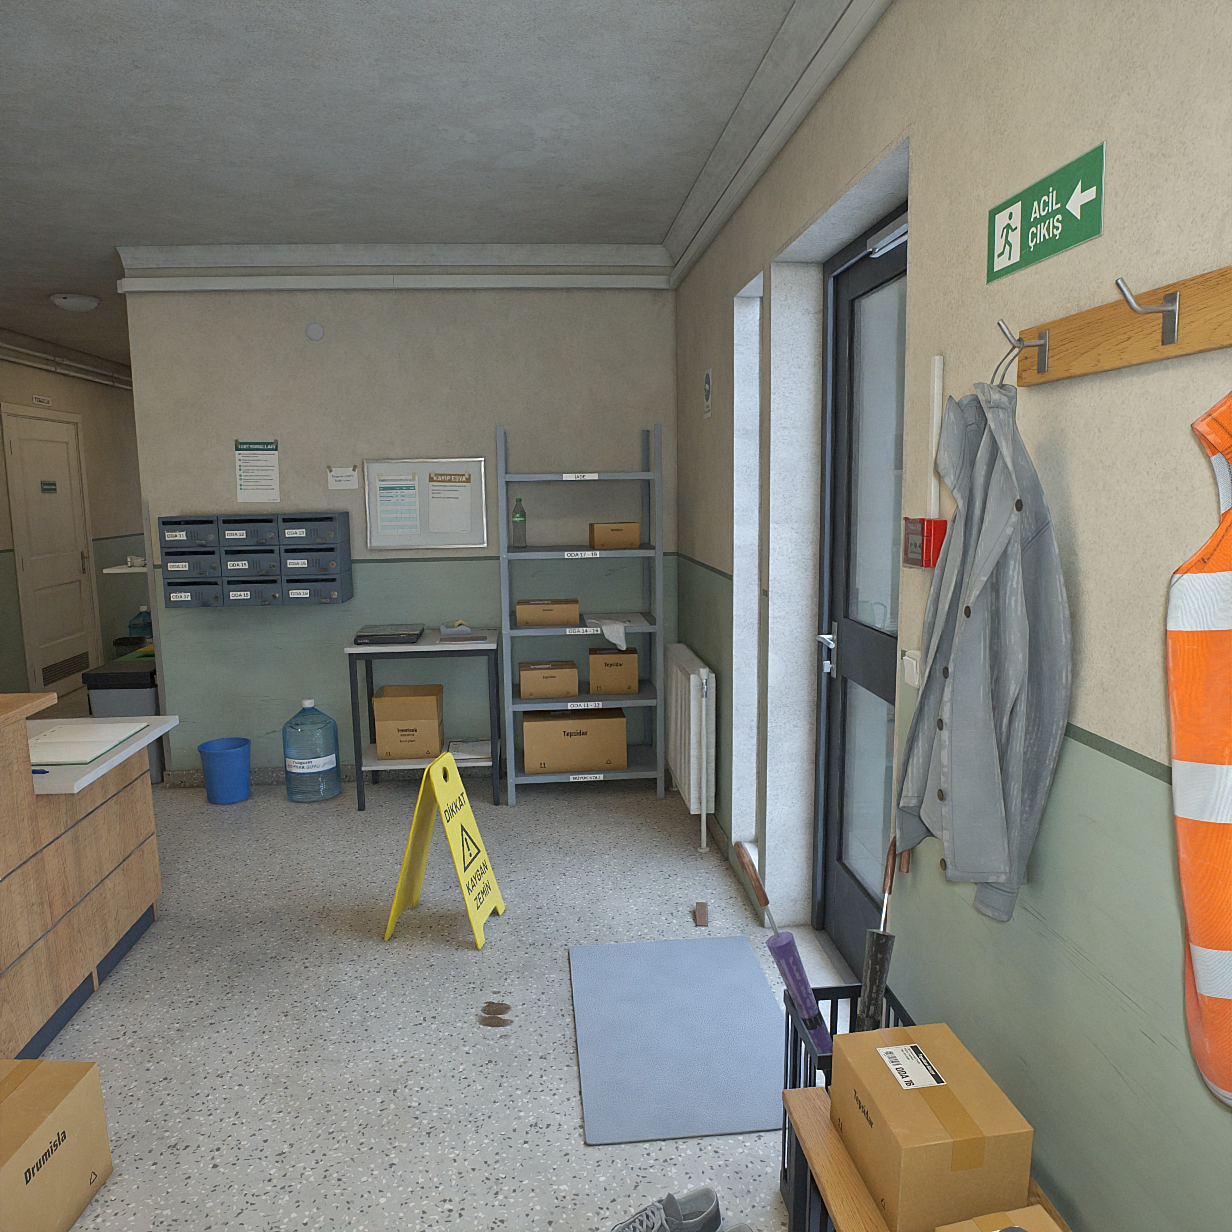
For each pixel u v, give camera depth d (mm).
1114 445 1119
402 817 4050
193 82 2431
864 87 1892
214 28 2143
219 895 3271
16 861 2204
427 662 4516
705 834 3618
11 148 2833
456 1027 2448
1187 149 966
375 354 4279
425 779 2867
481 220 3817
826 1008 2508
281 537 4101
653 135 2907
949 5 1496
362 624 4459
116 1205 1809
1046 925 1300
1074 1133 1230
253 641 4422
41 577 6313
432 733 4211
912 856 1776
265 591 4129
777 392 2728
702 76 2479
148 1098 2149
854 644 2603
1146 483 1062
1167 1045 1039
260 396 4258
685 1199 1735
